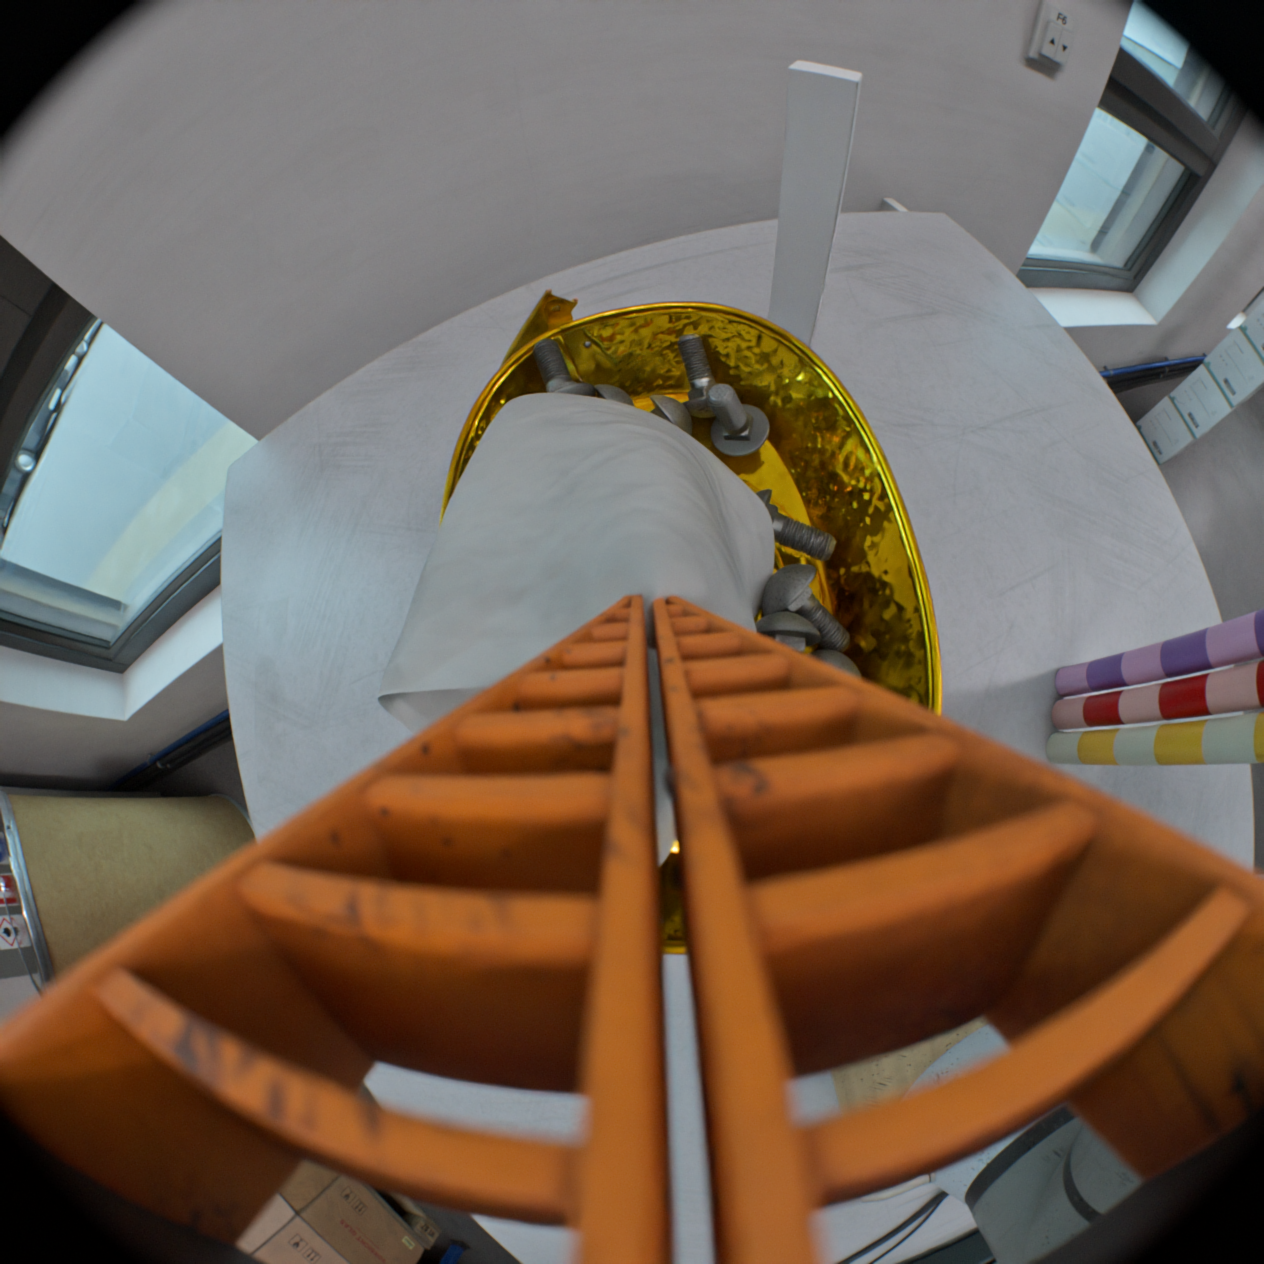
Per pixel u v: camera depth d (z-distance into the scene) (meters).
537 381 0.233
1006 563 0.229
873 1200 0.097
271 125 0.120
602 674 0.055
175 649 0.750
